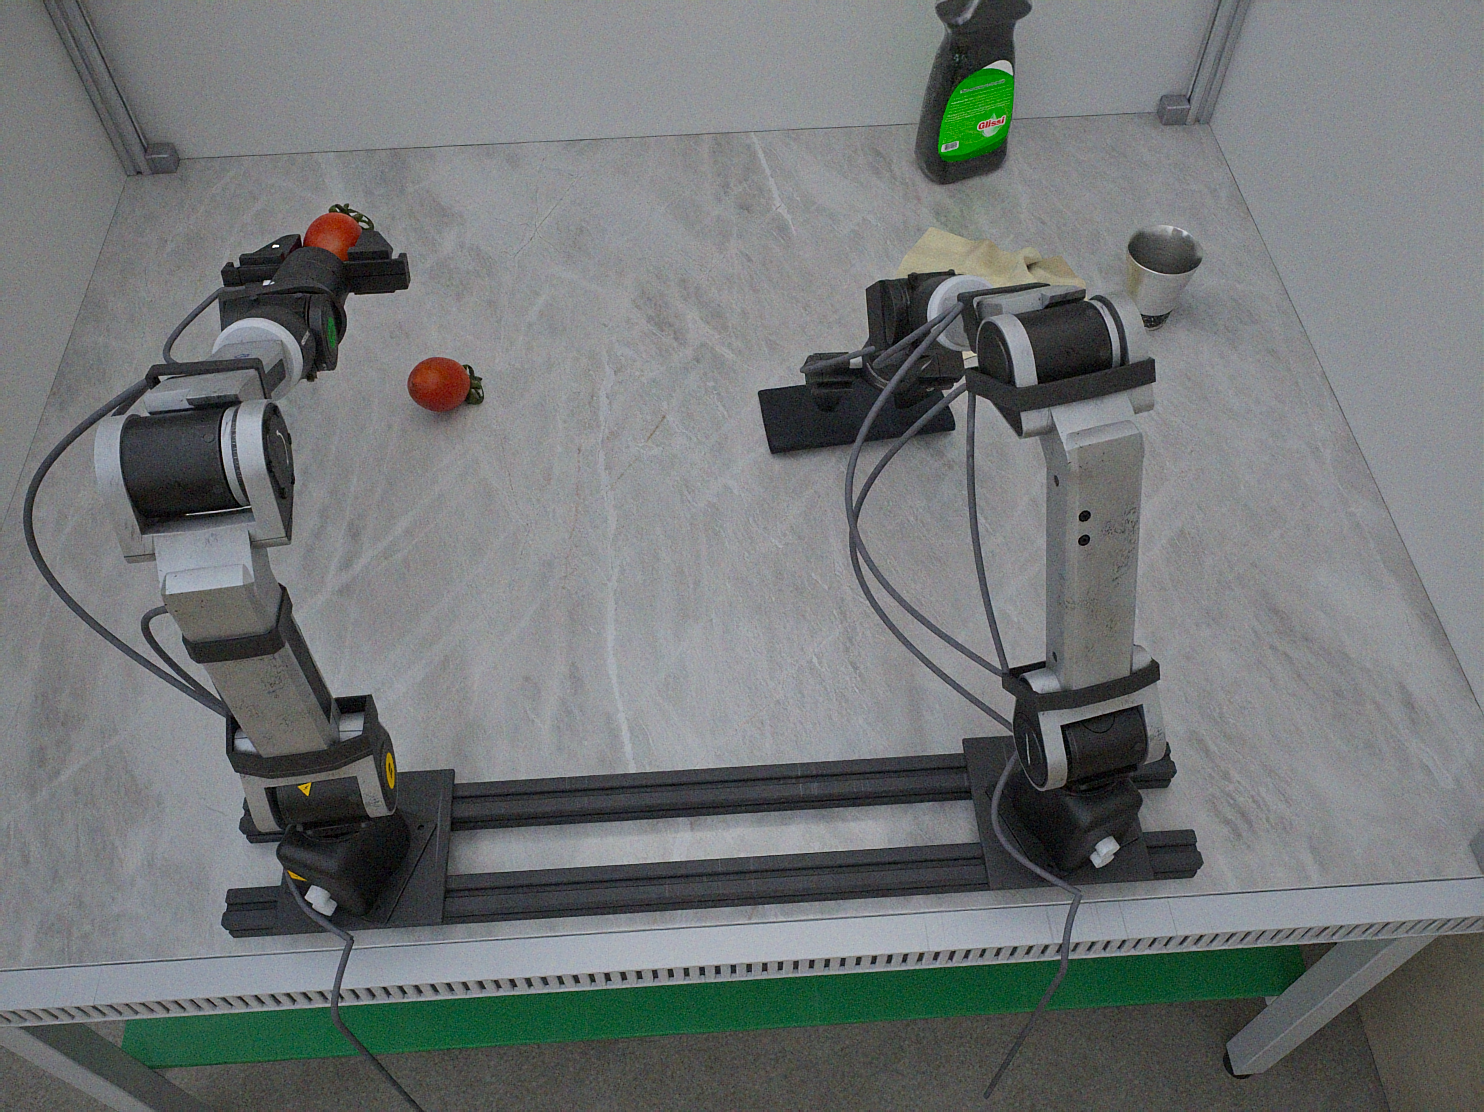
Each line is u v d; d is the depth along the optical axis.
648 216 1.514
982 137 1.510
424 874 0.991
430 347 1.388
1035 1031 1.632
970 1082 1.596
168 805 1.068
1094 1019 1.640
